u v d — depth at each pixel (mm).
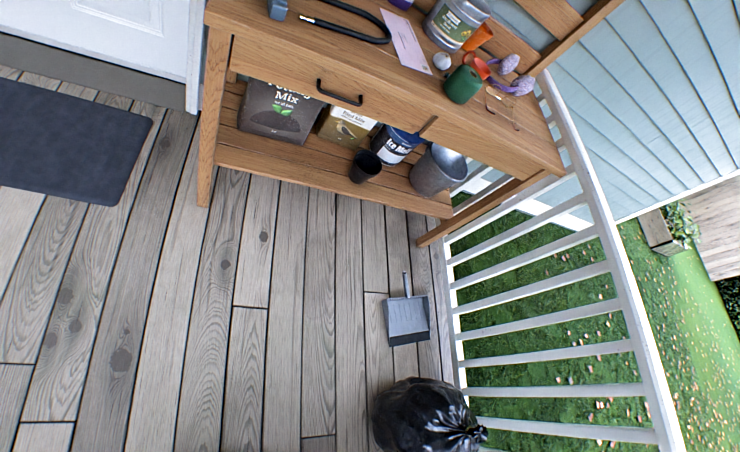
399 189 1386
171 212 1124
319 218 1434
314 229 1399
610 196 2234
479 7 772
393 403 1054
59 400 740
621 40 1065
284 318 1180
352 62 628
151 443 814
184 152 1215
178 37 1109
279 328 1155
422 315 1513
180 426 870
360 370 1252
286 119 1064
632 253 3579
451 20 806
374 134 1445
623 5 936
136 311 929
